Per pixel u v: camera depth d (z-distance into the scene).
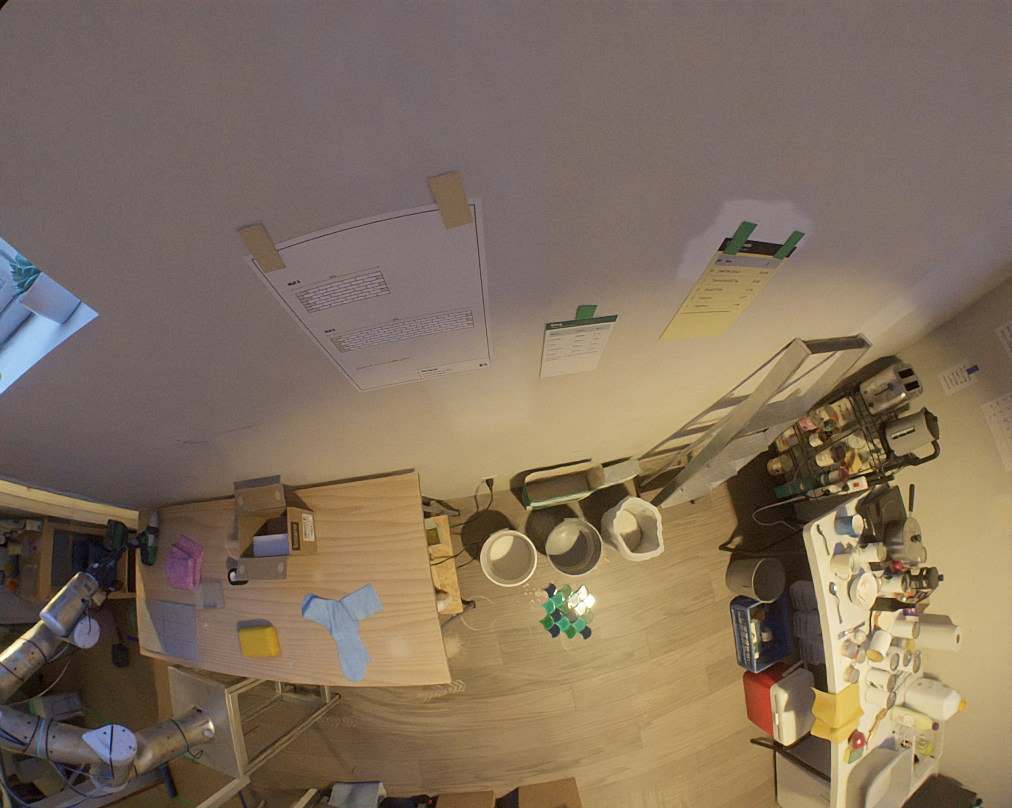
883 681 0.546
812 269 0.339
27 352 0.158
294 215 0.185
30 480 0.359
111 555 0.525
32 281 0.109
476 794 1.019
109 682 0.924
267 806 0.839
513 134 0.172
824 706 0.658
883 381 0.793
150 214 0.126
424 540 0.827
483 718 1.221
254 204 0.163
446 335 0.378
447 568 1.247
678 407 0.869
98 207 0.095
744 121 0.158
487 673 1.317
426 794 1.019
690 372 0.636
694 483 1.205
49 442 0.276
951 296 0.425
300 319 0.288
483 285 0.312
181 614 0.663
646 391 0.695
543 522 1.609
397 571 0.793
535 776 1.087
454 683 1.292
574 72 0.134
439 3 0.086
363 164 0.168
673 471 1.708
